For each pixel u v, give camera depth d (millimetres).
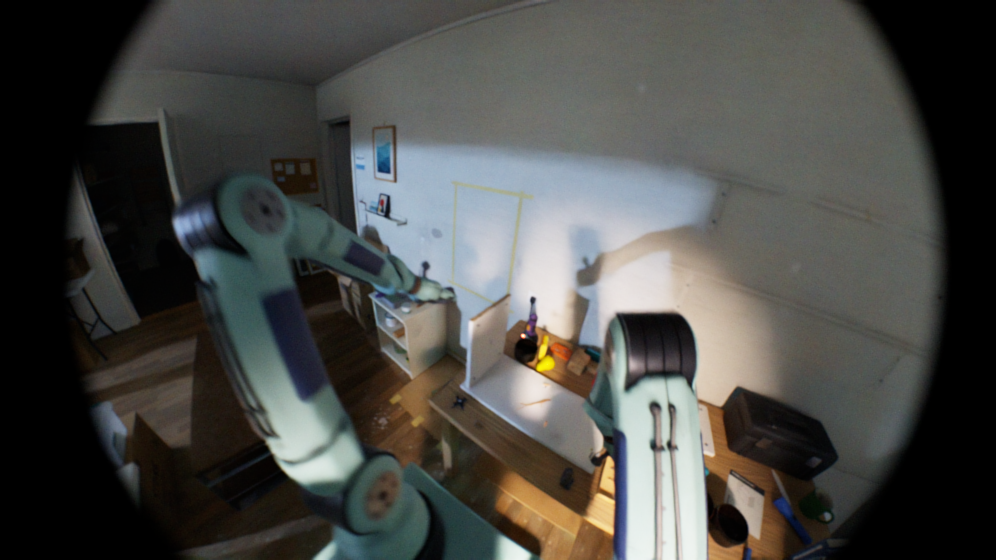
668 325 239
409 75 1480
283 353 211
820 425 611
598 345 1243
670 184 866
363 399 1538
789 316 712
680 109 767
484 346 943
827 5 379
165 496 576
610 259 1089
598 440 779
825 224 584
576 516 834
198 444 669
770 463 634
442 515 373
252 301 195
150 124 1888
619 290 1103
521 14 967
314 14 980
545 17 917
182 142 1514
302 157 2568
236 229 180
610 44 822
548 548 892
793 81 529
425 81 1415
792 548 379
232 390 954
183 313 1792
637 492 180
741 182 720
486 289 1607
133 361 1142
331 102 2232
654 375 219
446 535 342
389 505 268
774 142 622
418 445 1319
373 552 236
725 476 638
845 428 606
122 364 1073
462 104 1308
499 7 995
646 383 219
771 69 556
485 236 1484
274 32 1088
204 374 971
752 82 605
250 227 193
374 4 961
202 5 654
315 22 1063
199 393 868
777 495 538
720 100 682
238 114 1851
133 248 1900
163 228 2382
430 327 1785
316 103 2471
